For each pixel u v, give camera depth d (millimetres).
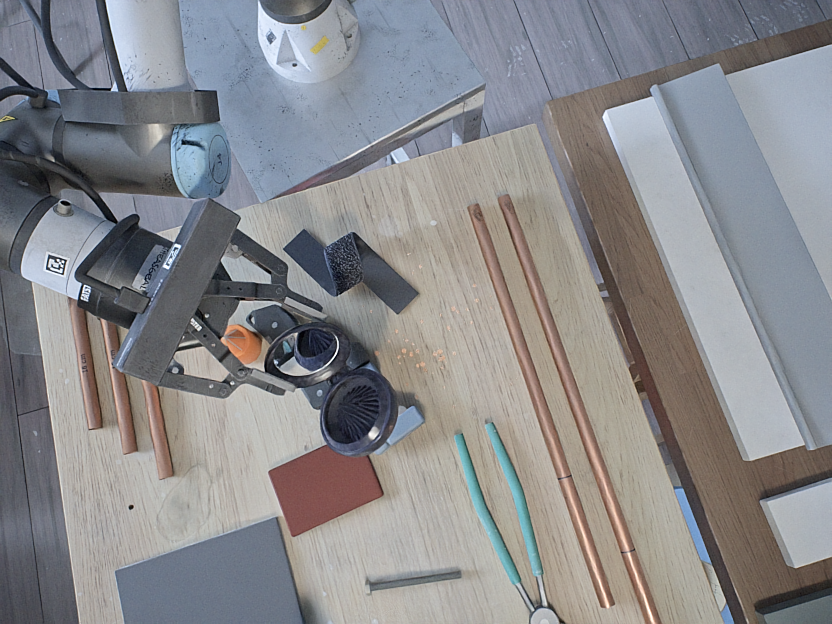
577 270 615
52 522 1435
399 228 636
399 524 569
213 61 747
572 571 551
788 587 611
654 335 677
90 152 431
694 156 700
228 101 733
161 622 555
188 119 425
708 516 631
